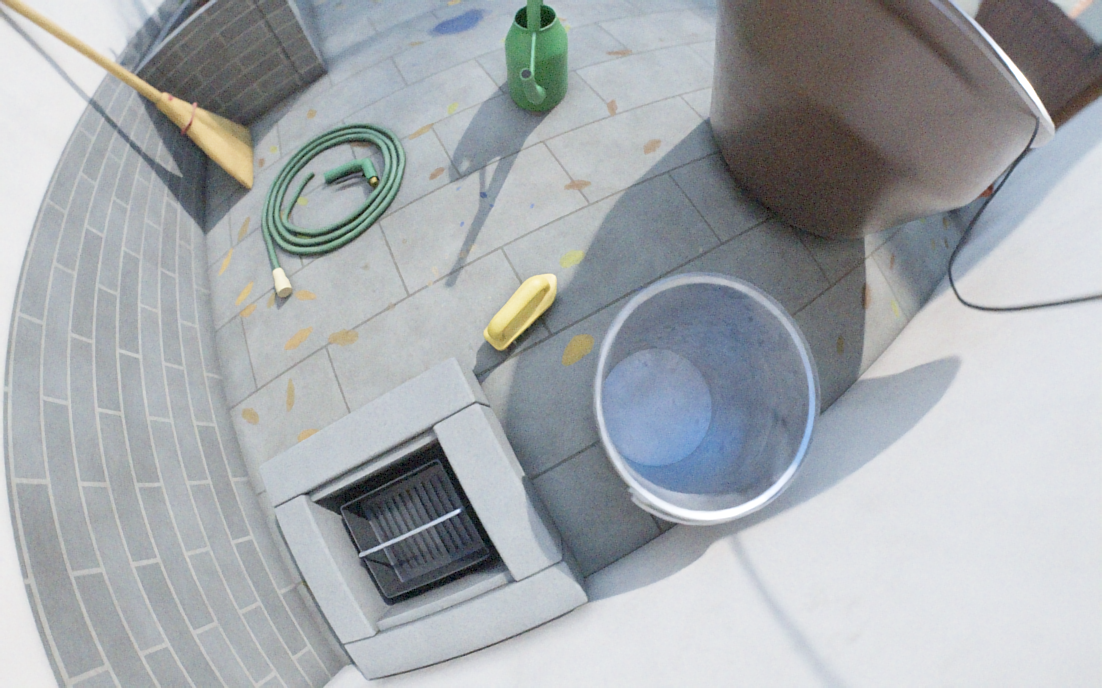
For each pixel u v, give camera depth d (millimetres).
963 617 79
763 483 374
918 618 116
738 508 353
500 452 486
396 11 936
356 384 639
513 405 626
